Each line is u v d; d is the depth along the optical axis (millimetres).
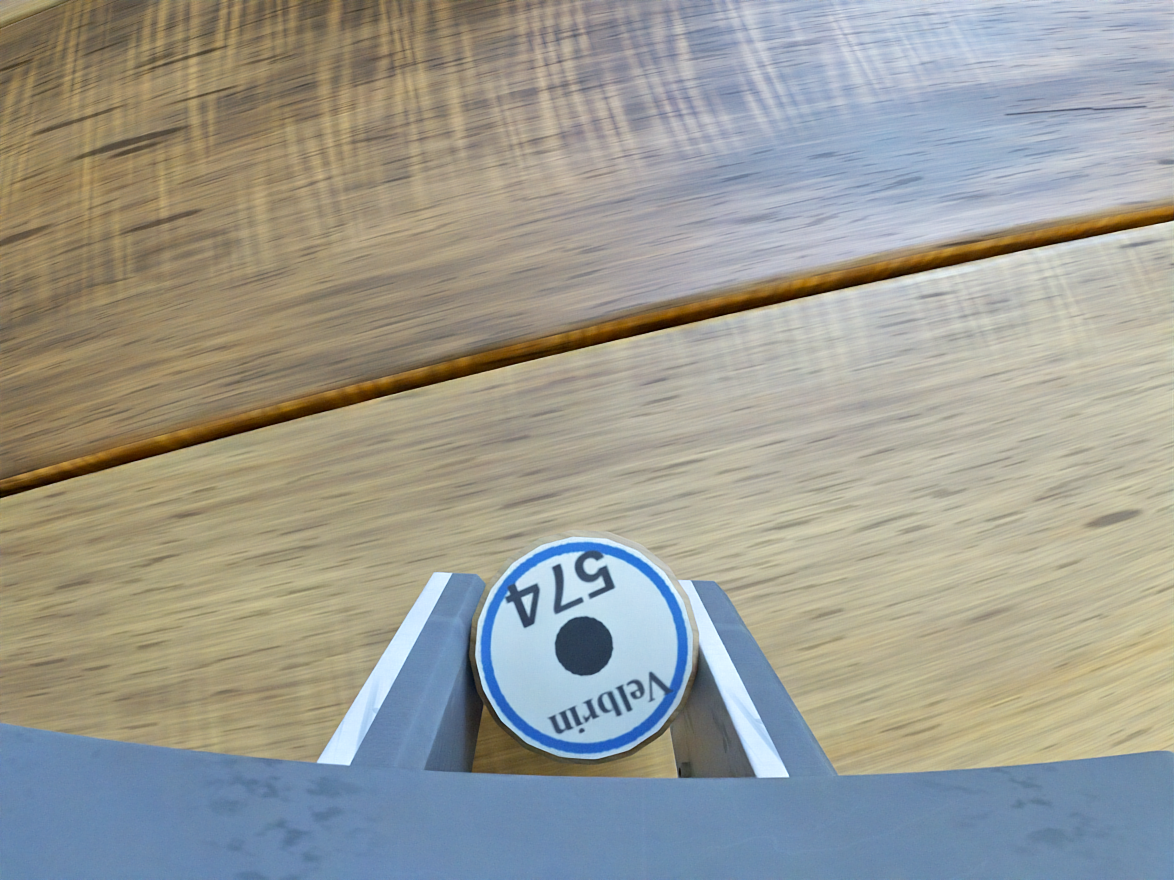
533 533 127
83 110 160
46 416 137
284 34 163
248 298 143
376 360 138
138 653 123
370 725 58
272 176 151
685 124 151
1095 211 143
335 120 154
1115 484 126
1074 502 125
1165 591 120
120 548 129
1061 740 114
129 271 146
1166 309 135
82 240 149
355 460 132
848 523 126
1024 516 125
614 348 137
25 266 148
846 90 152
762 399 133
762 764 54
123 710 121
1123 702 115
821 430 131
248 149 153
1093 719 114
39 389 139
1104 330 134
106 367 140
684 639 77
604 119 152
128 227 149
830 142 148
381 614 124
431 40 160
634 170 148
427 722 61
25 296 146
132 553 129
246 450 133
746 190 145
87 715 120
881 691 118
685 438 131
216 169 152
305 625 124
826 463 129
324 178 150
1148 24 159
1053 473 127
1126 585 120
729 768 61
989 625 120
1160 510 124
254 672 122
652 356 136
